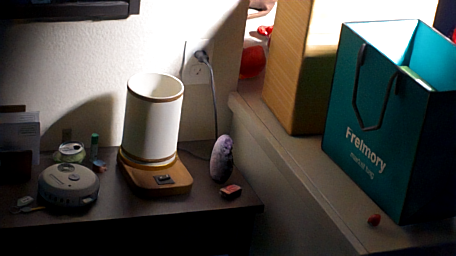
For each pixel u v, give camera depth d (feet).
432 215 7.338
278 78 8.326
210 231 8.029
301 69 7.933
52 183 7.643
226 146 8.063
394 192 7.249
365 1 7.824
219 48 8.494
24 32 7.826
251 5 10.139
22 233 7.388
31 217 7.477
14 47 7.852
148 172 8.049
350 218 7.265
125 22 8.090
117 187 7.976
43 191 7.649
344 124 7.729
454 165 7.192
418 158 7.009
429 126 6.911
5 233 7.337
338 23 7.842
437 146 7.032
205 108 8.712
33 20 7.807
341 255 7.271
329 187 7.588
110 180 8.048
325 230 7.466
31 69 7.988
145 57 8.294
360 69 7.467
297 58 7.977
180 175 8.075
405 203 7.154
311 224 7.657
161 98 7.810
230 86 8.699
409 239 7.127
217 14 8.343
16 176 7.863
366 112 7.457
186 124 8.718
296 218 7.873
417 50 7.935
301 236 7.814
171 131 8.008
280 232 8.137
